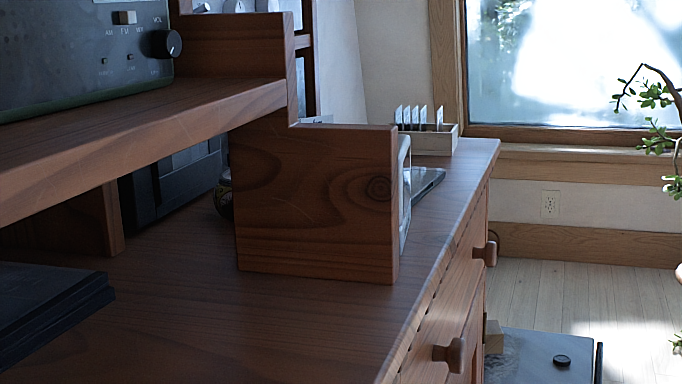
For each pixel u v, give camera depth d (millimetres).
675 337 2096
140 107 385
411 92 2664
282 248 532
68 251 598
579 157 2551
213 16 499
